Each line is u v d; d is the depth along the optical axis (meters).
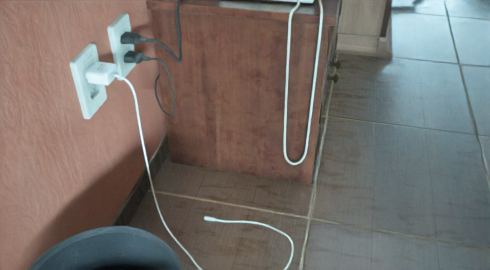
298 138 1.123
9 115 0.658
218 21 0.988
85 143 0.871
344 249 1.040
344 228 1.087
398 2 2.140
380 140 1.344
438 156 1.285
